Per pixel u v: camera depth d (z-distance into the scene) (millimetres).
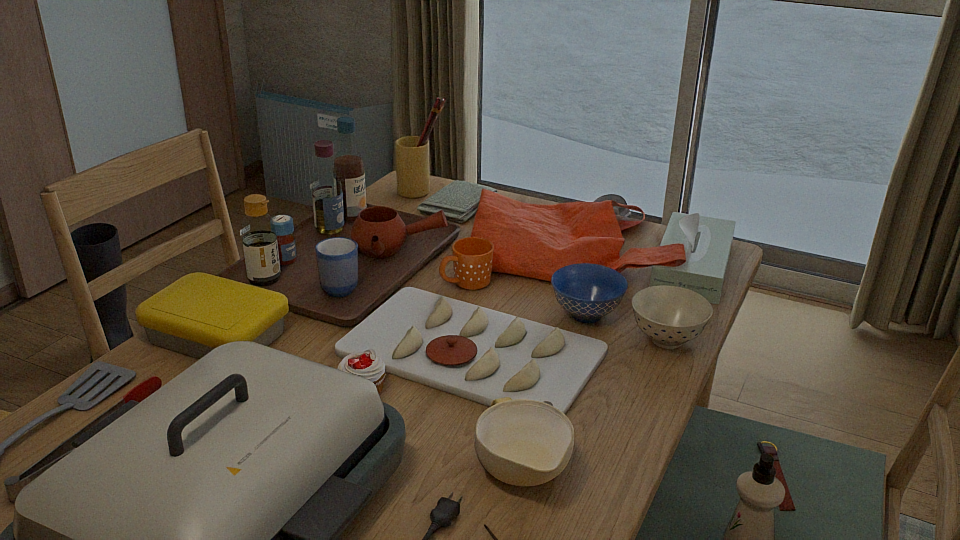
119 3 2857
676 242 1526
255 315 1269
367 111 3205
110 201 1737
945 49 2280
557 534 989
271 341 1321
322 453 931
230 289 1331
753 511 1269
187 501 837
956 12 2242
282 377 1015
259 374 1018
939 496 1277
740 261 1576
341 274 1394
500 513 1016
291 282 1465
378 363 1196
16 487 1011
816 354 2597
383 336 1313
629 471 1083
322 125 3249
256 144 3677
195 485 855
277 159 3419
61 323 2671
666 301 1369
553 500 1036
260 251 1413
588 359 1270
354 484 938
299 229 1629
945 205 2508
